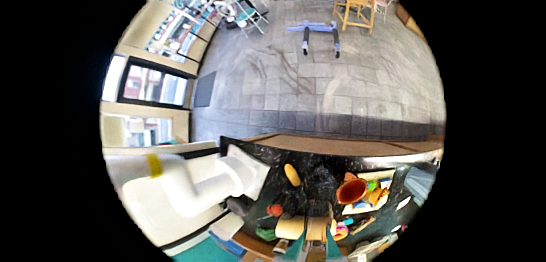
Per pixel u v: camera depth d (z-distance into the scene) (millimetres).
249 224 353
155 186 145
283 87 1141
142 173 50
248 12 926
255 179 330
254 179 326
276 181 311
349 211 177
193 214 111
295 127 1069
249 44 1419
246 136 1313
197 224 252
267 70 1242
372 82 717
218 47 1851
